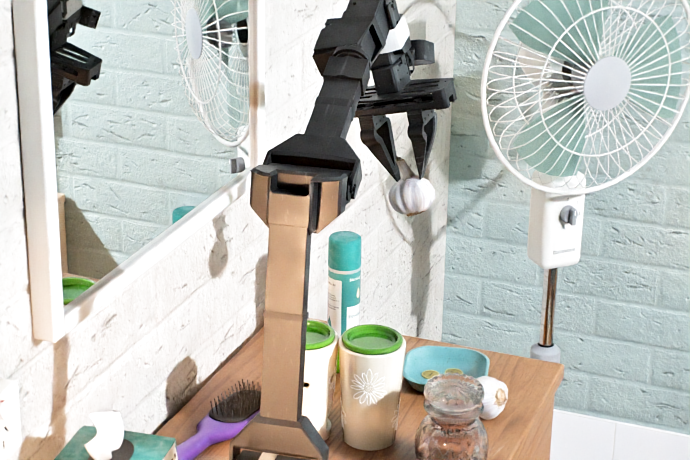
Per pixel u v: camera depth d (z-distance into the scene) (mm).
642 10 2869
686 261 3006
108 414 1671
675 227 2993
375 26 1780
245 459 1636
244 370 2130
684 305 3039
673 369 3094
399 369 1904
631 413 3161
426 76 2886
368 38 1778
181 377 2051
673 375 3098
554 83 2557
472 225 3147
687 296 3030
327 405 1934
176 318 2009
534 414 2028
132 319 1890
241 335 2225
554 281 2727
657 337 3082
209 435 1931
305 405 1918
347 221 2587
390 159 1893
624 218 3024
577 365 3169
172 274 1978
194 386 2096
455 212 3151
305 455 1608
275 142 2238
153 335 1954
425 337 3148
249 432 1618
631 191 2998
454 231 3167
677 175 2953
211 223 2073
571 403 3204
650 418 3149
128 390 1909
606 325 3114
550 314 2750
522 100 3016
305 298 1589
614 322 3105
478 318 3217
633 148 2967
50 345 1715
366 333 1938
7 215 1588
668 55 2520
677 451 3143
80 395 1798
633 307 3079
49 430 1736
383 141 1884
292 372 1599
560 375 2143
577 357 3163
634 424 3168
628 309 3085
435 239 3111
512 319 3187
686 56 2871
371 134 1868
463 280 3198
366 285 2736
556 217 2650
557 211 2646
